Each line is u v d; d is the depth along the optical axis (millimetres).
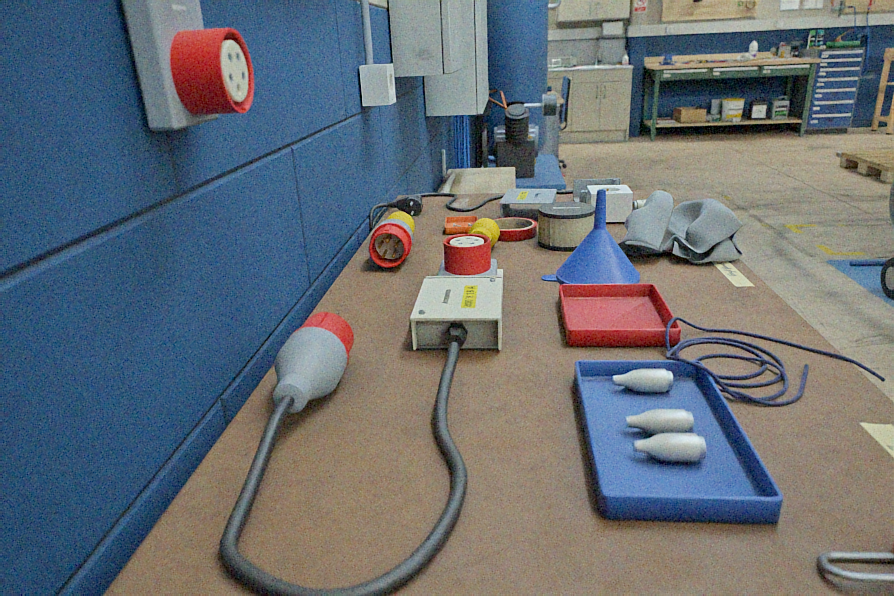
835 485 460
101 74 439
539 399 589
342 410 586
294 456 523
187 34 480
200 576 406
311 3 907
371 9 1304
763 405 563
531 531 430
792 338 683
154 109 479
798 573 387
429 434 544
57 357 395
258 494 479
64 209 402
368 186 1265
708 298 797
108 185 446
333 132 1016
